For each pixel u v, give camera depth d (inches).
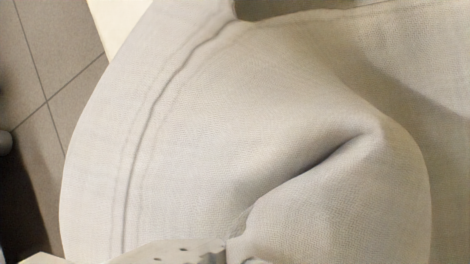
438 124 12.08
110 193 10.55
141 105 10.56
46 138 68.45
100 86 11.38
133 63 10.99
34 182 68.92
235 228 9.50
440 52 12.03
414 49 12.12
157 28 11.12
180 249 9.17
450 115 12.01
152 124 10.33
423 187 9.55
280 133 9.36
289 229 9.32
